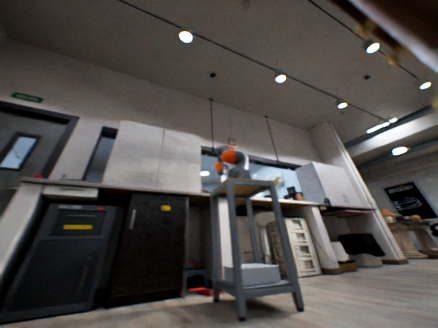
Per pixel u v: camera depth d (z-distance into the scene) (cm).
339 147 406.6
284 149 392.1
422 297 118.7
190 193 187.7
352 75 329.2
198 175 215.6
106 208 154.7
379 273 213.5
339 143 414.3
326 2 227.9
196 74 314.1
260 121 409.7
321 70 317.1
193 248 210.9
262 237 219.2
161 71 306.1
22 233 128.3
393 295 125.8
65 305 116.8
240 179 140.5
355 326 82.2
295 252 223.3
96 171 609.5
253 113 412.2
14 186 177.3
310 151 434.0
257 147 356.2
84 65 280.8
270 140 387.4
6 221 123.2
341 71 320.6
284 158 375.0
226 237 183.5
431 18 11.4
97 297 156.3
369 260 264.3
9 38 250.1
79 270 128.1
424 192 520.5
